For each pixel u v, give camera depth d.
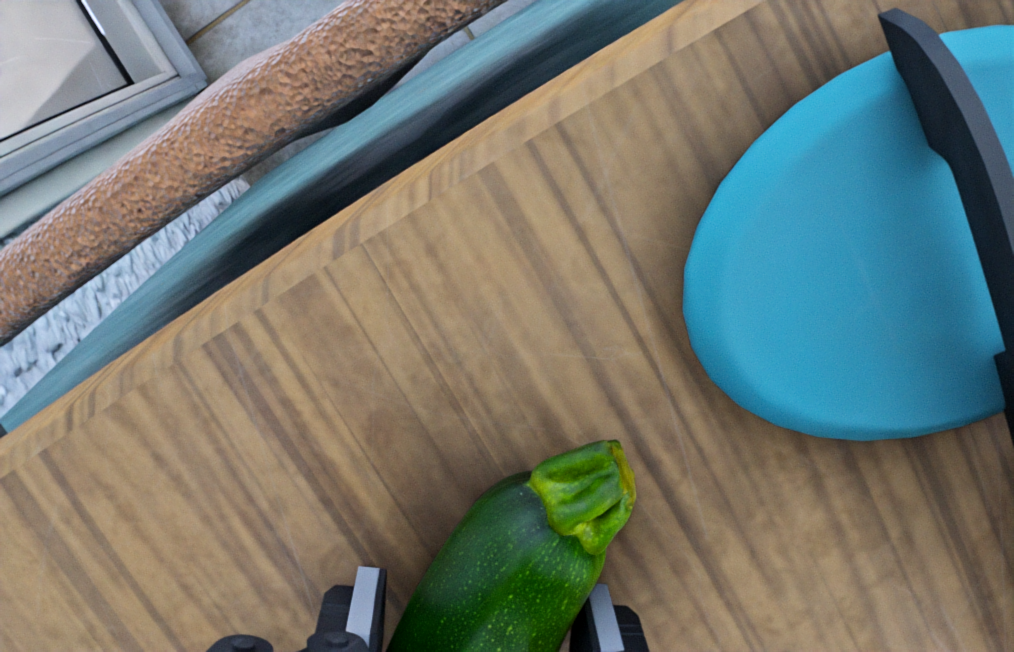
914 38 0.196
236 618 0.294
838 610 0.285
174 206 0.356
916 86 0.210
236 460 0.280
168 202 0.355
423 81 0.891
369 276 0.263
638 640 0.257
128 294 0.787
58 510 0.288
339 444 0.277
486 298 0.264
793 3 0.239
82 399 0.280
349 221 0.263
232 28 1.051
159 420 0.278
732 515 0.277
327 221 0.274
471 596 0.249
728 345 0.237
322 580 0.289
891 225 0.225
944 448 0.269
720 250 0.233
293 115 0.344
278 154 1.087
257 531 0.286
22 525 0.290
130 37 0.977
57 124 0.762
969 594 0.282
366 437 0.276
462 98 0.552
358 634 0.241
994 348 0.232
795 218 0.227
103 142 0.816
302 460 0.279
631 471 0.256
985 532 0.276
